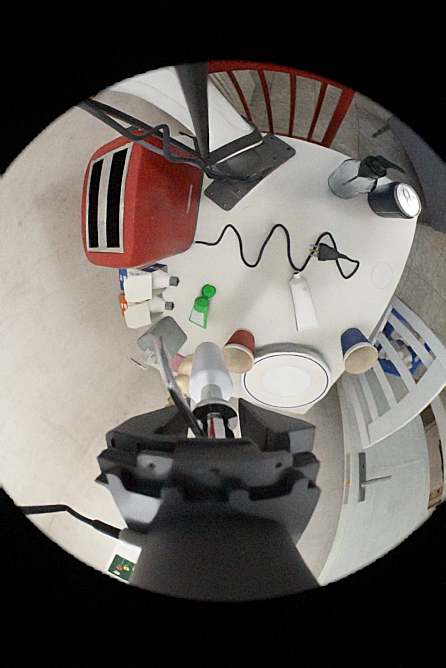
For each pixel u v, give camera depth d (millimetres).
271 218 277
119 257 203
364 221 214
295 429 62
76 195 177
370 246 237
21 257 121
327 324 367
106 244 194
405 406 270
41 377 224
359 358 326
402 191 86
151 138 99
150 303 418
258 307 396
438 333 726
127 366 597
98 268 345
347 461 384
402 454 345
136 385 673
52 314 244
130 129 88
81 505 181
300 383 453
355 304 317
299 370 427
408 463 289
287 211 260
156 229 209
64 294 266
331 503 322
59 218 171
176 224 248
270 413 88
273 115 369
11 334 135
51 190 109
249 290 379
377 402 601
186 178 205
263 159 128
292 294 334
